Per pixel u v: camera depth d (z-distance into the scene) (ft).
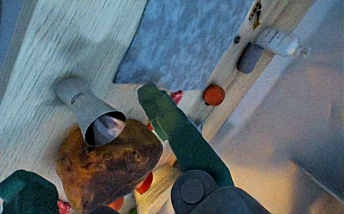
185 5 0.841
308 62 1.880
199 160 0.239
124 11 0.654
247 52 1.740
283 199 1.902
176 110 0.348
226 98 2.233
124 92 0.912
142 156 0.866
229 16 1.197
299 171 1.850
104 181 0.742
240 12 1.267
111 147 0.762
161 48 0.895
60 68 0.609
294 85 1.928
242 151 2.146
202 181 0.207
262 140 2.045
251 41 1.845
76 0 0.526
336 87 1.750
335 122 1.735
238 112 2.202
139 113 1.129
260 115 2.075
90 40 0.627
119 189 0.849
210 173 0.222
